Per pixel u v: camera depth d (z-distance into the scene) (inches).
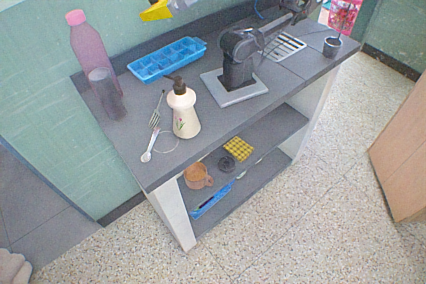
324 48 32.83
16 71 24.30
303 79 30.87
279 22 26.46
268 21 26.31
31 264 48.82
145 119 27.50
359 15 81.59
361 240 50.34
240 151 43.36
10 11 20.46
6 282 42.03
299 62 32.85
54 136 32.45
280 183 59.01
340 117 70.85
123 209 53.96
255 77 30.46
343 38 36.42
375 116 70.82
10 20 20.96
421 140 42.78
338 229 52.02
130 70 32.86
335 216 53.76
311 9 26.75
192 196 39.36
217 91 29.16
